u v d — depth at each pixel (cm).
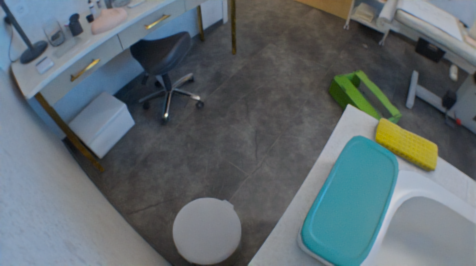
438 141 149.9
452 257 38.9
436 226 39.9
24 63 83.8
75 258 27.5
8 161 30.1
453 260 38.6
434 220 39.6
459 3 160.8
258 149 147.0
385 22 143.0
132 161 141.0
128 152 144.8
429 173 40.5
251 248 112.6
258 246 113.2
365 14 214.2
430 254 41.3
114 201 125.0
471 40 108.4
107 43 98.5
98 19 91.6
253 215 122.9
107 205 102.7
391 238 44.8
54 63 82.5
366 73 192.4
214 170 138.5
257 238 115.6
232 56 201.3
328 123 159.1
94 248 38.6
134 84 179.2
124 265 45.2
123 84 170.5
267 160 142.6
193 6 132.7
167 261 101.4
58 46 90.8
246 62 196.3
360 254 26.2
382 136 44.2
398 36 234.6
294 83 181.8
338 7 244.6
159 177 135.2
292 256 33.1
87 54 92.1
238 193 130.3
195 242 77.8
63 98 129.9
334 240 27.6
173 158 142.9
